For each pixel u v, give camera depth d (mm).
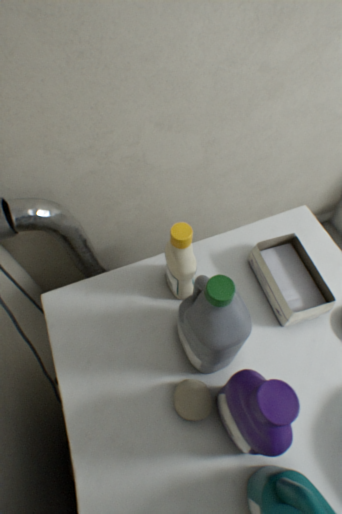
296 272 724
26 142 865
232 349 505
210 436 598
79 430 604
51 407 1090
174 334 689
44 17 673
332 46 991
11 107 781
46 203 917
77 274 1489
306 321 702
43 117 827
